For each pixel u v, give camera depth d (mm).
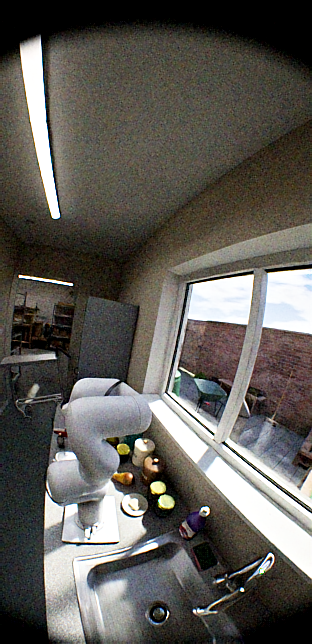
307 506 197
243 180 430
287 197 284
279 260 440
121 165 586
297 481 1098
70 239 1641
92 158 528
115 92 184
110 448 264
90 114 269
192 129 325
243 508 280
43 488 909
